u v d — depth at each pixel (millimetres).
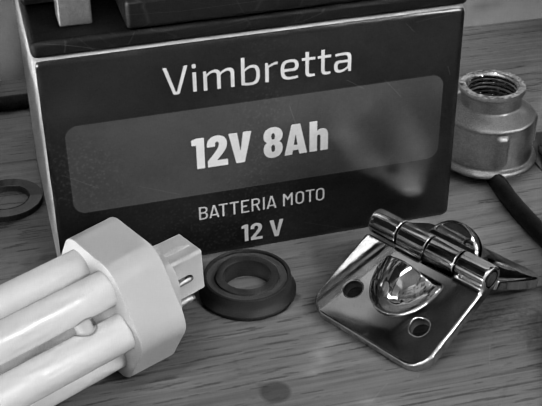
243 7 370
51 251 425
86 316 337
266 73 386
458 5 394
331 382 362
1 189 459
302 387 360
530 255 418
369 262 391
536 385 359
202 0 365
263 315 387
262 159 404
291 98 393
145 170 393
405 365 363
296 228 424
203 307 395
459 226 392
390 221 391
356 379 363
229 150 398
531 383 360
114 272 338
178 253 366
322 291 390
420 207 434
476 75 460
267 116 395
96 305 337
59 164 383
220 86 384
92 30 365
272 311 389
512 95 444
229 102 388
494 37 576
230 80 383
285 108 395
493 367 367
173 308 346
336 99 399
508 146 448
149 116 382
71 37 362
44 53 361
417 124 413
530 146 458
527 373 364
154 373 367
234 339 380
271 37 379
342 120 404
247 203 412
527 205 446
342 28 384
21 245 428
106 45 365
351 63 392
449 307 370
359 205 426
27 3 382
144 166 392
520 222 427
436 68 403
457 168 457
